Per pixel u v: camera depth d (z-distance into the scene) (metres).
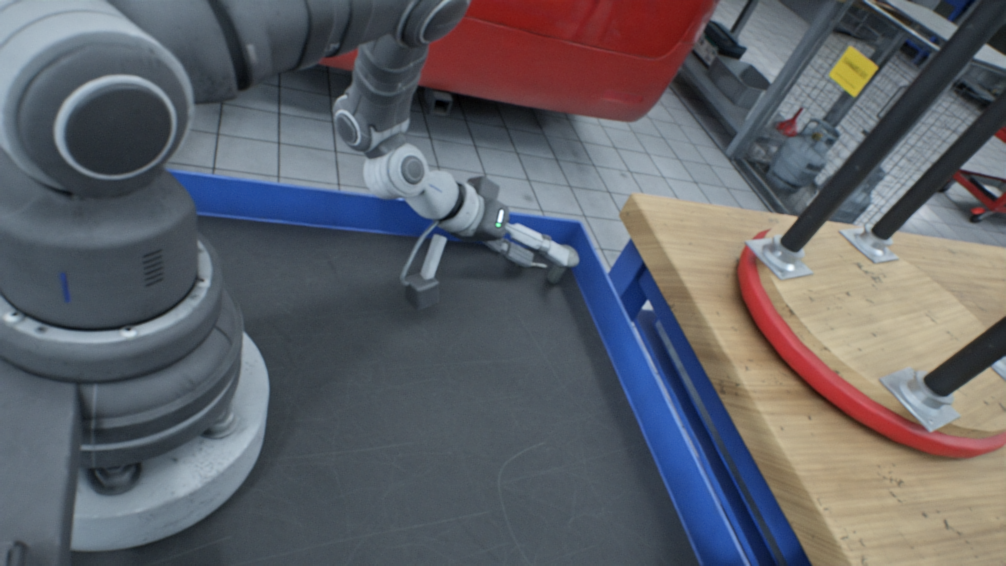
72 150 0.217
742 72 3.767
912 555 0.495
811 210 0.616
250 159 2.005
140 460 0.328
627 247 0.825
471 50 2.008
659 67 2.245
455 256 0.642
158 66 0.226
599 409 0.557
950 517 0.541
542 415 0.530
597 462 0.514
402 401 0.493
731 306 0.664
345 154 2.197
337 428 0.458
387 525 0.419
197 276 0.322
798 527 0.517
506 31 1.981
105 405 0.294
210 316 0.318
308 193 0.576
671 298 0.688
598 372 0.590
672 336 0.744
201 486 0.353
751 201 3.033
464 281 0.619
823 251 0.715
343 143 2.241
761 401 0.569
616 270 0.847
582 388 0.568
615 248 2.341
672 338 0.744
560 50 2.079
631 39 2.119
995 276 0.967
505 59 2.060
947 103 6.156
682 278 0.674
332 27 0.288
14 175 0.232
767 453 0.552
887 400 0.559
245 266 0.539
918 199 0.704
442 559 0.414
